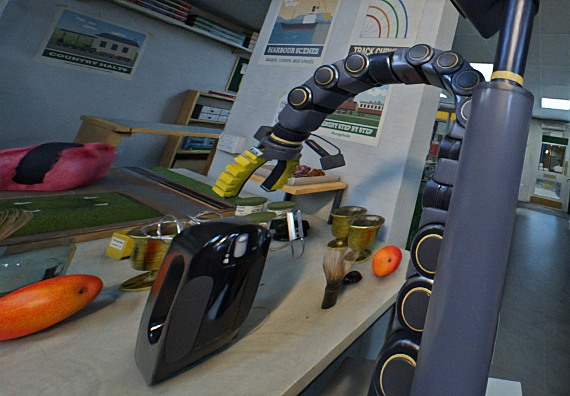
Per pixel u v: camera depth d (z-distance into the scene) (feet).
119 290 1.118
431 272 0.633
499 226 0.390
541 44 6.192
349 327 1.142
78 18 5.925
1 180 1.677
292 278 1.417
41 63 5.581
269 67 3.200
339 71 0.998
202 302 0.811
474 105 0.439
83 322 0.942
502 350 3.577
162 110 7.426
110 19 6.347
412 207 2.497
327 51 2.915
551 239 9.224
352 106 2.594
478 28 0.685
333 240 1.944
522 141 0.432
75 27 5.906
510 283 5.503
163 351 0.756
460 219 0.389
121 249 1.321
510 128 0.409
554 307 4.882
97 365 0.807
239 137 2.952
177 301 0.776
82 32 6.001
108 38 6.358
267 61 3.234
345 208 2.047
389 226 2.162
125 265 1.284
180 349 0.780
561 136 16.577
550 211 14.476
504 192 0.398
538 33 5.698
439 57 0.940
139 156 7.133
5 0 4.664
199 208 1.991
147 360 0.780
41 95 5.634
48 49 5.632
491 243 0.381
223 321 0.862
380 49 2.649
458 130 0.773
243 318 0.943
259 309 1.153
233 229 0.893
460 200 0.399
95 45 6.195
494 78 0.470
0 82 5.197
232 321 0.893
